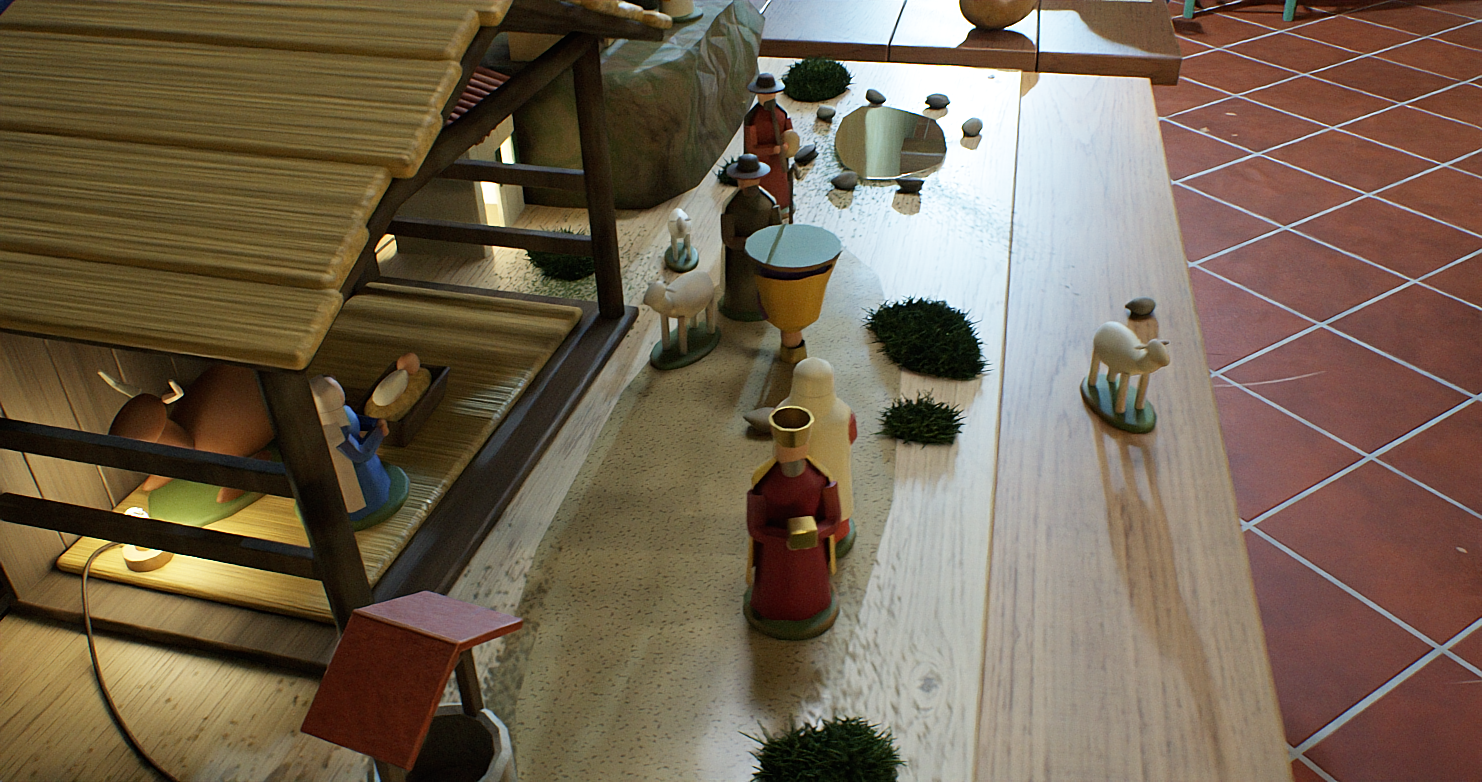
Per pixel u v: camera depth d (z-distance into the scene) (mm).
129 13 503
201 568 560
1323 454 1913
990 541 591
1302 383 2087
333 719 392
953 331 732
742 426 674
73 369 569
